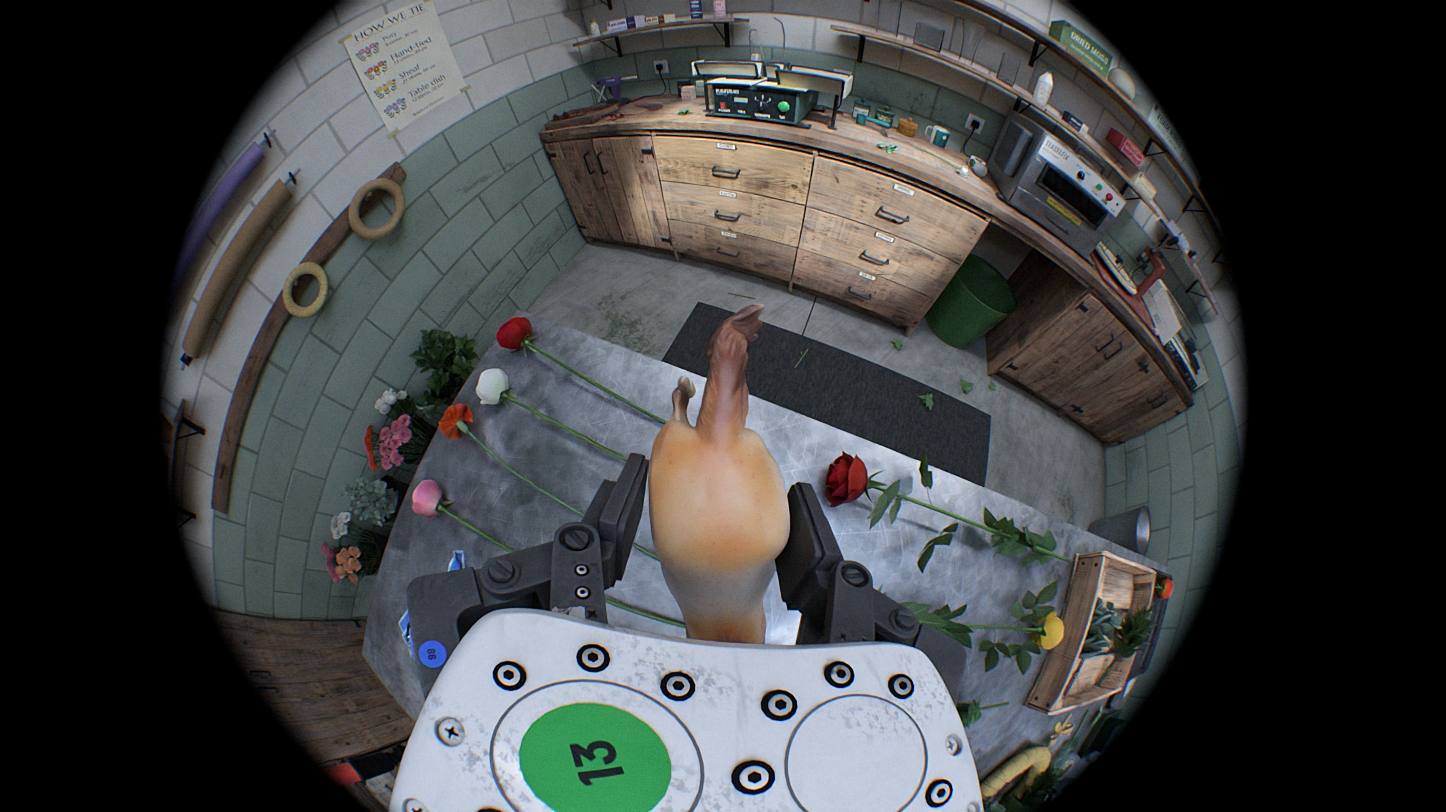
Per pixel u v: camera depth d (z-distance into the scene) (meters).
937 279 1.064
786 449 0.389
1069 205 0.458
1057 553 0.257
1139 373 0.524
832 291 1.455
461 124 0.770
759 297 1.635
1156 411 0.486
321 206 0.409
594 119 1.049
